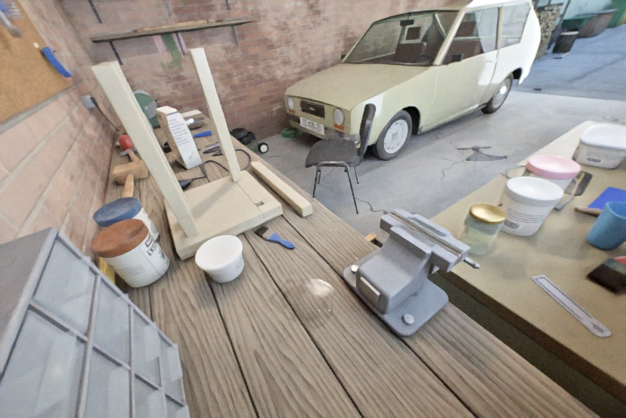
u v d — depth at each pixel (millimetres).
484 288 515
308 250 584
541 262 548
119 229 526
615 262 510
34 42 944
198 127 1559
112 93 411
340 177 2596
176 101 2998
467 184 2218
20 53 771
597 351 402
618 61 5009
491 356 364
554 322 445
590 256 545
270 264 563
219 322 462
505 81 3301
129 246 490
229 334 441
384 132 2459
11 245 230
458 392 335
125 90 419
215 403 359
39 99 750
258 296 497
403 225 436
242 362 400
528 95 3988
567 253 559
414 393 340
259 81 3402
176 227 663
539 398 320
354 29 3776
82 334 220
